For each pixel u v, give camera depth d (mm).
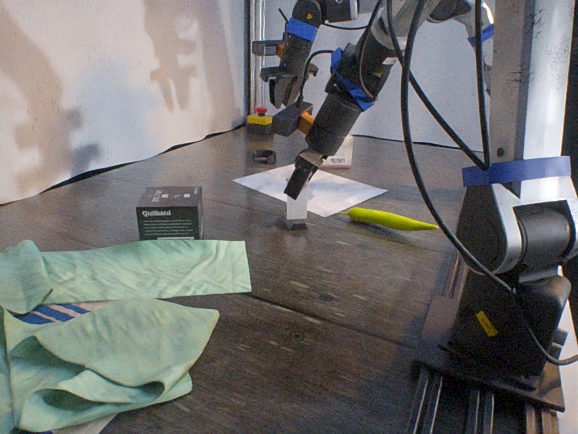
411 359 446
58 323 462
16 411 357
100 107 972
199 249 636
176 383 394
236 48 1414
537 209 369
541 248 360
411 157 283
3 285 534
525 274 371
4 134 772
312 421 371
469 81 1239
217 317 483
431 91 1297
